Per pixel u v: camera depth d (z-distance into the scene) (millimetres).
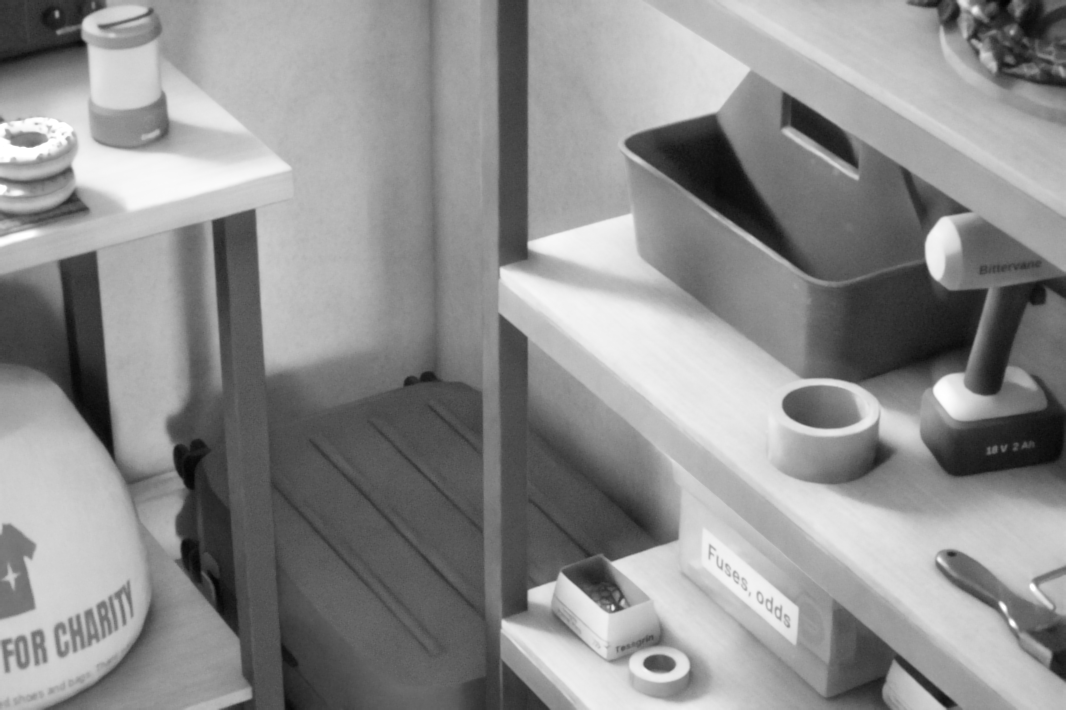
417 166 3841
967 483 2360
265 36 3609
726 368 2522
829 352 2467
